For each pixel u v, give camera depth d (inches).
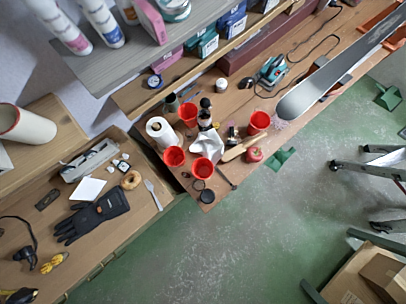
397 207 59.31
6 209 27.43
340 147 65.10
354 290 47.09
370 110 68.87
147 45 14.96
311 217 58.74
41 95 18.25
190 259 56.00
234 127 32.03
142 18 14.16
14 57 14.82
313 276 54.31
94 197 27.33
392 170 45.20
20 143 16.90
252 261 55.54
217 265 55.41
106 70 14.33
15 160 16.46
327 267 54.90
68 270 25.01
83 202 26.61
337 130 66.93
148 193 27.59
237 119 32.46
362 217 58.57
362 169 52.78
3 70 15.03
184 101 33.26
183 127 32.24
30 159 16.46
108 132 28.74
